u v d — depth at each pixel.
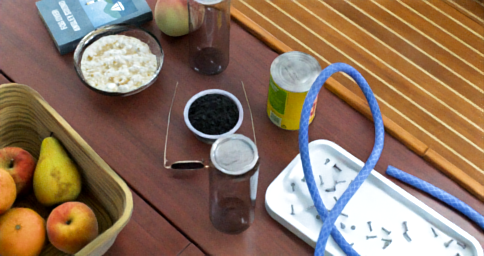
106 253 1.089
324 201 1.138
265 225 1.121
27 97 1.137
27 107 1.151
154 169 1.167
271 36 1.303
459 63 2.219
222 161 0.982
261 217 1.128
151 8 1.345
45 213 1.114
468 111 2.127
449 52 2.241
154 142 1.193
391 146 1.204
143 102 1.234
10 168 1.100
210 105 1.179
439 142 2.068
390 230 1.116
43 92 1.239
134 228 1.112
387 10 2.323
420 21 2.303
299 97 1.142
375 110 1.208
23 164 1.089
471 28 2.294
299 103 1.155
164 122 1.215
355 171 1.168
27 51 1.284
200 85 1.257
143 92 1.245
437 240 1.109
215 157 0.988
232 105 1.186
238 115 1.185
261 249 1.100
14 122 1.171
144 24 1.325
